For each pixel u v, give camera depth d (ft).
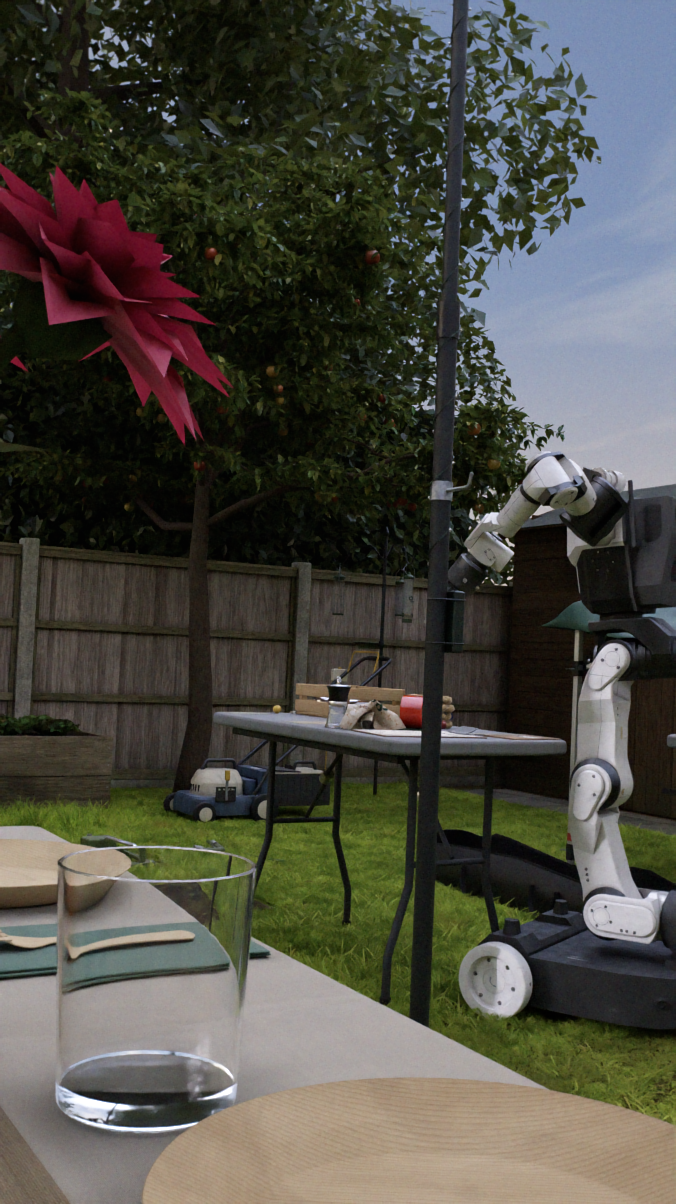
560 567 28.771
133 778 25.890
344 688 11.329
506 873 15.233
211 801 21.404
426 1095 1.490
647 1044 9.793
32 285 0.790
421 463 25.631
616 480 11.096
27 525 26.937
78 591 25.456
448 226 6.391
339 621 28.632
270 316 23.109
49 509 26.406
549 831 22.285
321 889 15.464
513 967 10.295
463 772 30.239
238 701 27.169
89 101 20.873
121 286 0.792
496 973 10.446
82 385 28.758
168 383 0.778
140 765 26.071
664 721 25.489
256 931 13.027
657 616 17.646
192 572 25.032
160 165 22.533
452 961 12.240
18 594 24.754
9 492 27.343
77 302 0.756
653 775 25.665
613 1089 8.698
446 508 6.310
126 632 25.984
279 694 27.811
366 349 33.073
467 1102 1.483
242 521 29.513
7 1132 1.430
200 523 25.043
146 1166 1.376
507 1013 10.299
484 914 14.578
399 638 29.487
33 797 21.366
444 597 6.297
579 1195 1.330
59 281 0.750
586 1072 9.066
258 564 27.468
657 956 10.661
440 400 6.338
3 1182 1.300
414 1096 1.487
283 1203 1.280
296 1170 1.351
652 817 25.460
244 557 30.817
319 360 24.832
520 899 14.963
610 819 10.901
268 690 27.670
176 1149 1.271
